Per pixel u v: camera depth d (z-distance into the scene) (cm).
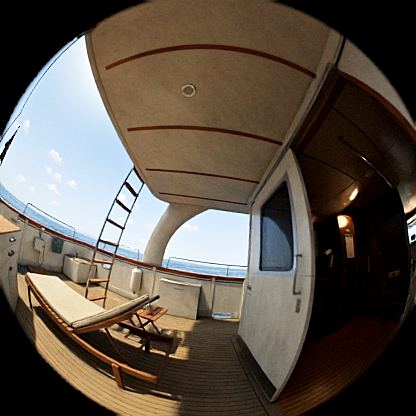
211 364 71.8
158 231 247.9
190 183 183.0
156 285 224.3
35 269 70.4
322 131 70.5
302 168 115.6
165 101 76.3
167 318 171.5
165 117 90.7
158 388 28.7
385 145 37.7
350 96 30.7
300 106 62.9
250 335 91.8
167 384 35.8
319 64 25.5
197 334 135.3
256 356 64.8
